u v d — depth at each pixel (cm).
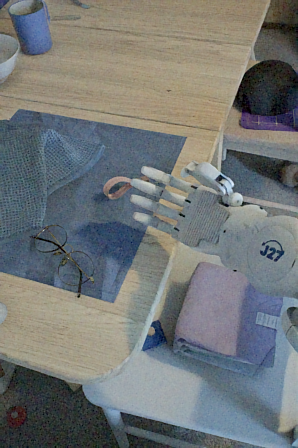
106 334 55.5
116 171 74.5
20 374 128.3
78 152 77.0
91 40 104.4
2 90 92.7
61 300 59.1
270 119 126.4
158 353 83.3
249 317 78.8
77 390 124.3
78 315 57.5
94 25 109.2
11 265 63.1
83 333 55.8
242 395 77.4
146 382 79.9
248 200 143.8
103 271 61.5
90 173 74.6
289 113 127.7
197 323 77.8
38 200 69.5
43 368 53.4
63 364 53.3
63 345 54.9
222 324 77.9
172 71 93.6
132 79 92.5
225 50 97.8
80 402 122.1
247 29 103.4
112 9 114.4
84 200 70.6
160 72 93.6
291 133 122.3
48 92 91.2
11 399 123.8
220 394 77.8
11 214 68.2
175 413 76.2
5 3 119.8
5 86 93.6
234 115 129.1
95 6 116.2
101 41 103.8
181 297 90.8
